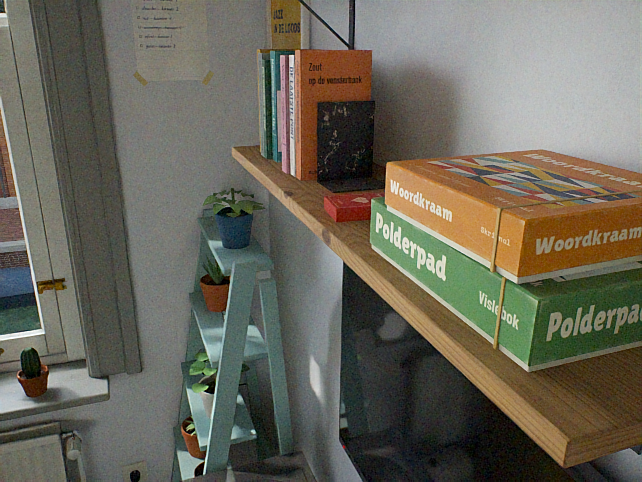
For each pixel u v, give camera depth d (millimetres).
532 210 397
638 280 407
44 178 1732
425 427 812
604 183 473
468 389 692
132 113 1648
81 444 1797
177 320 1917
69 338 1927
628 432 349
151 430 2024
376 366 958
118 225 1708
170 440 2066
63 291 1867
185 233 1826
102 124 1598
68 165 1615
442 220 470
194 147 1745
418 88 887
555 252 397
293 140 934
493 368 403
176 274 1861
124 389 1933
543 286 396
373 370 972
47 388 1805
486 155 583
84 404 1771
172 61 1639
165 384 1982
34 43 1606
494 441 652
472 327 458
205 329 1617
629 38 520
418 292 523
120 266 1752
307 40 1325
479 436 681
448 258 477
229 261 1428
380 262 592
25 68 1618
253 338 1571
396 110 964
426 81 862
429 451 809
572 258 406
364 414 1037
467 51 756
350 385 1090
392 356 892
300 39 1365
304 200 815
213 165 1784
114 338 1841
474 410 685
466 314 460
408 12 890
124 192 1715
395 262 574
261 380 2121
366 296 964
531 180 481
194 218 1820
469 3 740
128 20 1565
